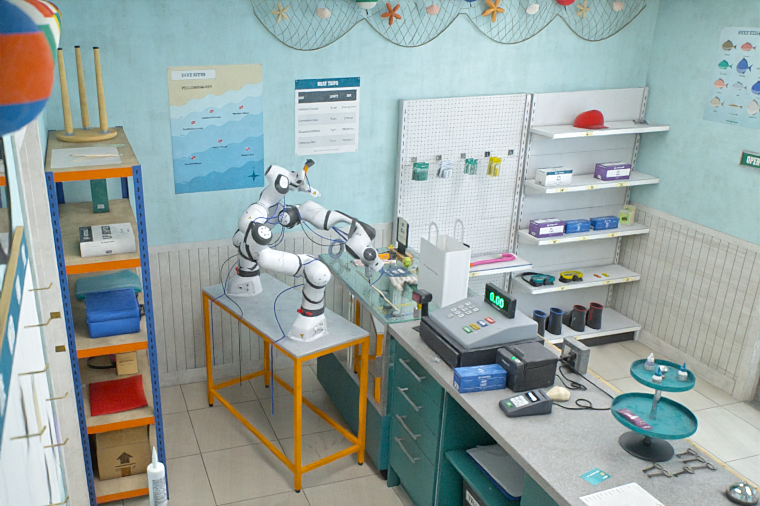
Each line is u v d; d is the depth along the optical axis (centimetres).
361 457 379.2
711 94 433.0
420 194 458.6
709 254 447.8
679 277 472.7
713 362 454.0
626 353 497.3
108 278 390.8
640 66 476.5
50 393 194.9
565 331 500.1
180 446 400.4
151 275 432.7
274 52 405.1
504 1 432.9
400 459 344.2
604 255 519.6
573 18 449.9
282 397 448.3
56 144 341.0
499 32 434.4
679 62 453.4
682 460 230.4
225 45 396.2
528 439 242.5
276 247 449.5
